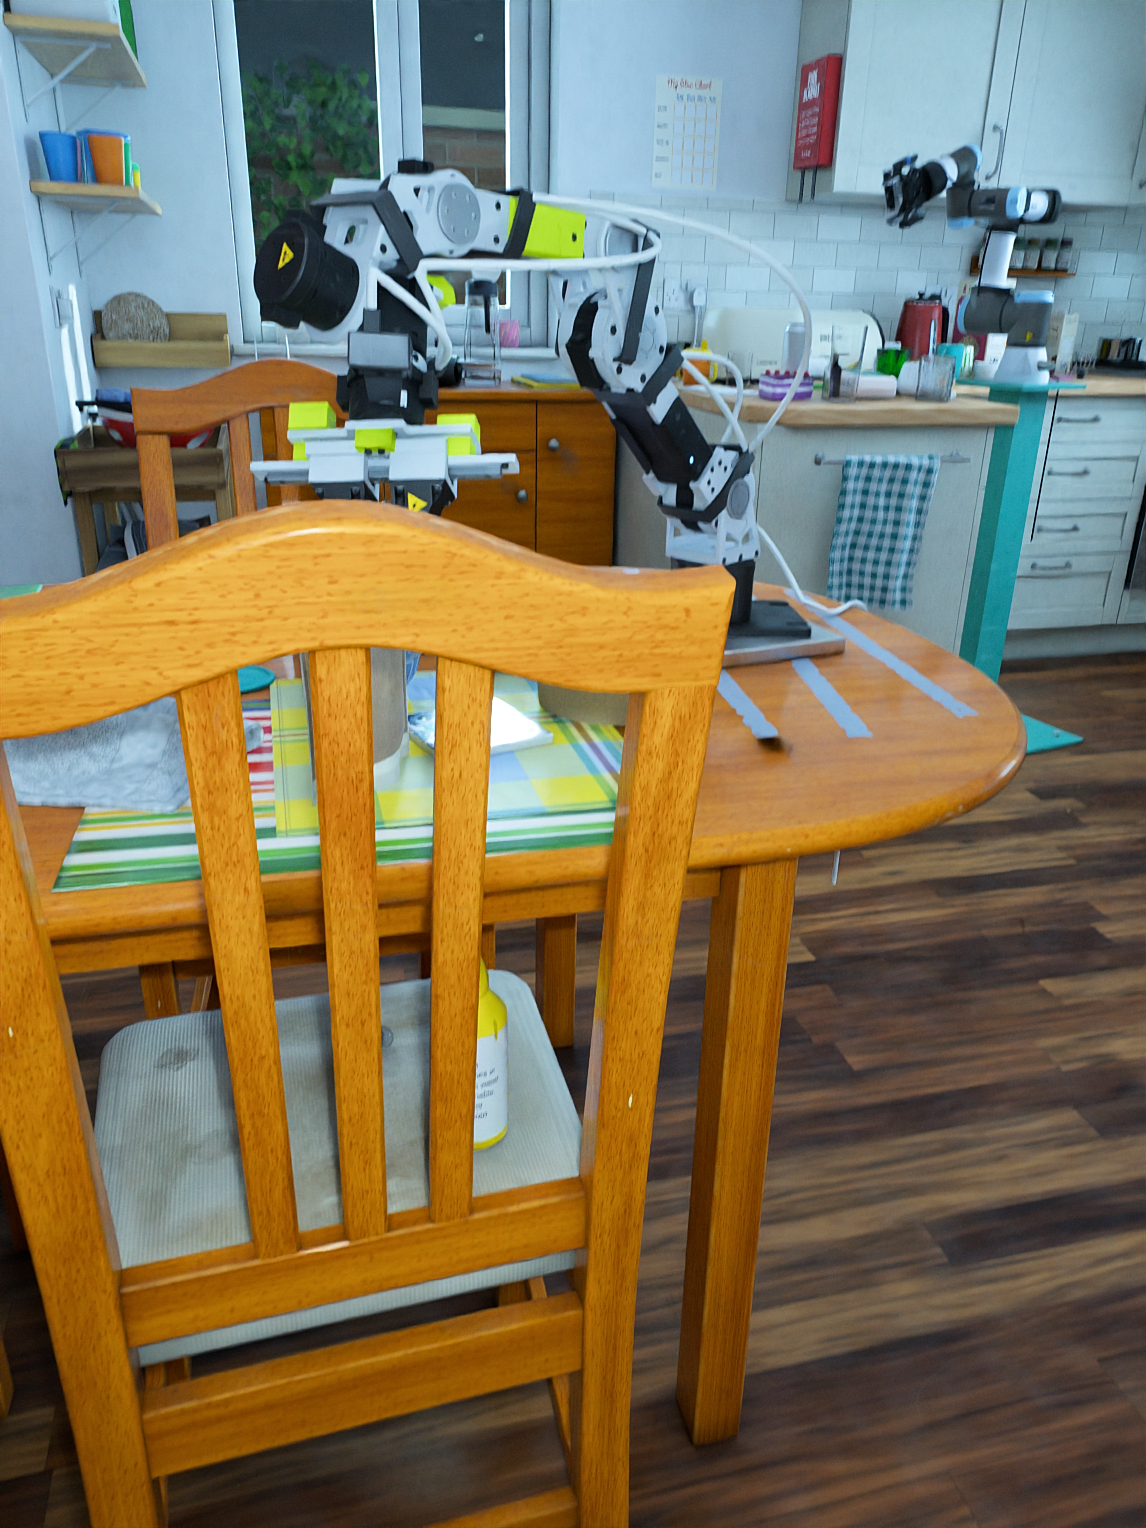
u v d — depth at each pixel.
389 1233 0.743
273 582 0.479
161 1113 0.933
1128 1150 1.604
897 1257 1.413
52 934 0.701
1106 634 3.900
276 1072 0.648
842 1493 1.134
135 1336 0.713
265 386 1.510
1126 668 3.763
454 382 3.177
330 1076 0.979
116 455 2.373
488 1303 1.333
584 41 3.268
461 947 0.639
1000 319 2.788
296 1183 0.861
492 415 3.174
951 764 0.950
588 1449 0.867
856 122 3.231
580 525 3.360
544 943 1.706
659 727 0.581
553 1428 1.190
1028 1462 1.170
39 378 2.484
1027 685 3.570
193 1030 1.038
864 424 2.432
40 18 2.329
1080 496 3.598
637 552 3.253
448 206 0.836
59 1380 1.231
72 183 2.446
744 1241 1.080
